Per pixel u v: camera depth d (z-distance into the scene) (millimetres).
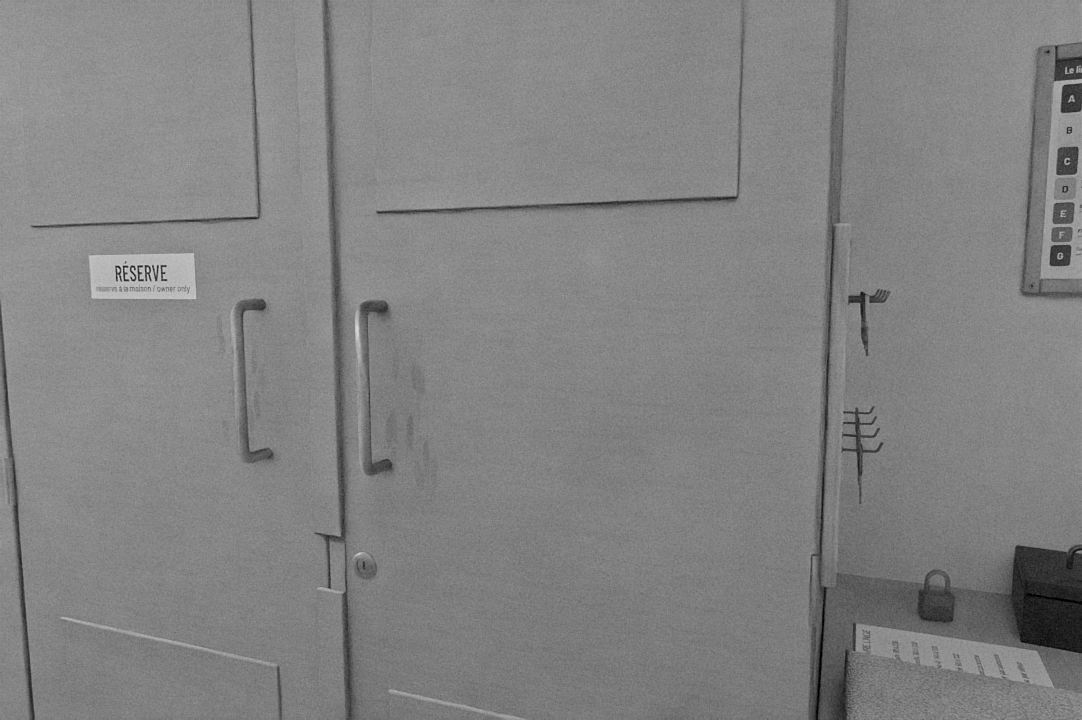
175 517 888
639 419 672
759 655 655
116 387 901
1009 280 1073
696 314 644
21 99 902
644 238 654
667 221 645
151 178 842
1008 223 1066
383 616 795
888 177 1115
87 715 975
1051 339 1062
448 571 760
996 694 762
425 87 709
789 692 649
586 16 648
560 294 687
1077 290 1036
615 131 649
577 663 719
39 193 908
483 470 734
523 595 732
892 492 1158
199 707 901
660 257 650
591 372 684
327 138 750
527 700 743
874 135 1116
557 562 716
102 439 918
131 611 931
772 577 644
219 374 841
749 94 611
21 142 916
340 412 786
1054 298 1056
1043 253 1050
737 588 656
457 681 770
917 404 1132
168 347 864
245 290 816
